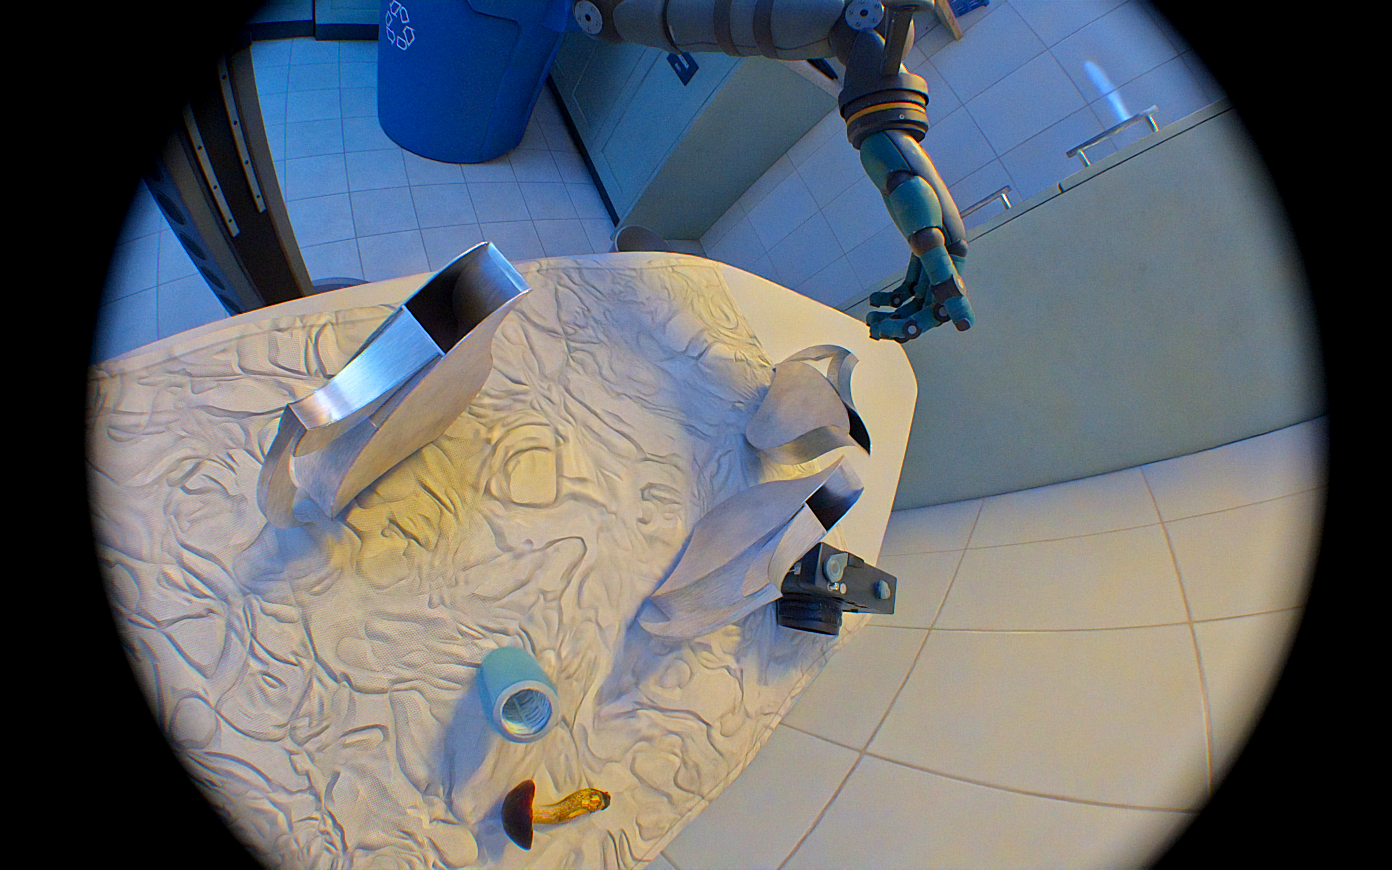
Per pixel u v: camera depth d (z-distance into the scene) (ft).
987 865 0.510
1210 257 0.993
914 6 0.403
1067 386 1.725
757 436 0.992
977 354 2.050
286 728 0.339
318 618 0.425
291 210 2.433
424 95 2.670
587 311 0.869
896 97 0.637
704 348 1.063
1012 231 1.672
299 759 0.332
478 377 0.536
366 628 0.466
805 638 1.004
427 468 0.593
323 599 0.438
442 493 0.599
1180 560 0.899
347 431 0.346
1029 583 1.351
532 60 2.863
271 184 0.995
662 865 0.849
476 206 3.685
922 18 2.547
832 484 0.717
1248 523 0.759
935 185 0.686
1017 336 1.849
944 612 1.501
